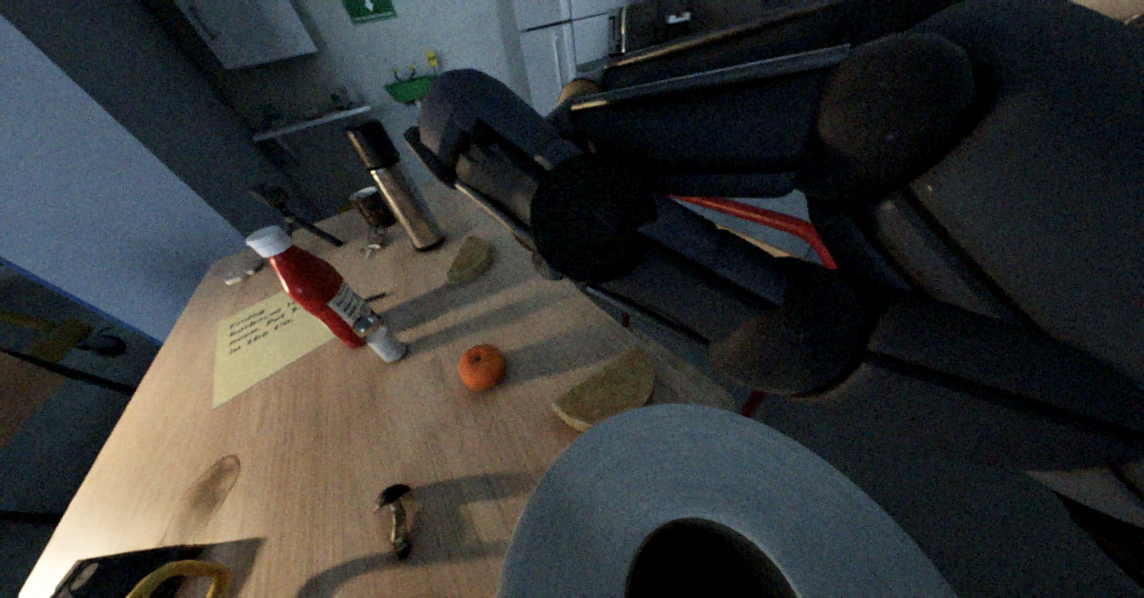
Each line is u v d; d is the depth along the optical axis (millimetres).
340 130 1789
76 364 1887
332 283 429
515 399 371
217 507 332
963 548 702
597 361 392
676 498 83
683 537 112
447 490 307
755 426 94
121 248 805
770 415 996
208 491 347
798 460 85
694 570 152
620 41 1490
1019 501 743
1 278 3491
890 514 769
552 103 1899
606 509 84
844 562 69
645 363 345
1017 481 771
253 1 1291
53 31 657
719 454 89
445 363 432
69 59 658
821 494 79
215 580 254
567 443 322
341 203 1990
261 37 1356
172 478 367
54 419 1546
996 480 780
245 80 1485
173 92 1019
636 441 96
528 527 84
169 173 783
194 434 411
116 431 438
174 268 886
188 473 369
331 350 492
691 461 89
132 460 396
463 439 344
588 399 325
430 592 251
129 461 396
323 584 266
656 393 347
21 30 579
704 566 130
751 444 90
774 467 85
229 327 588
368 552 278
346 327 451
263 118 1589
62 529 341
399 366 442
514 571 78
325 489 328
